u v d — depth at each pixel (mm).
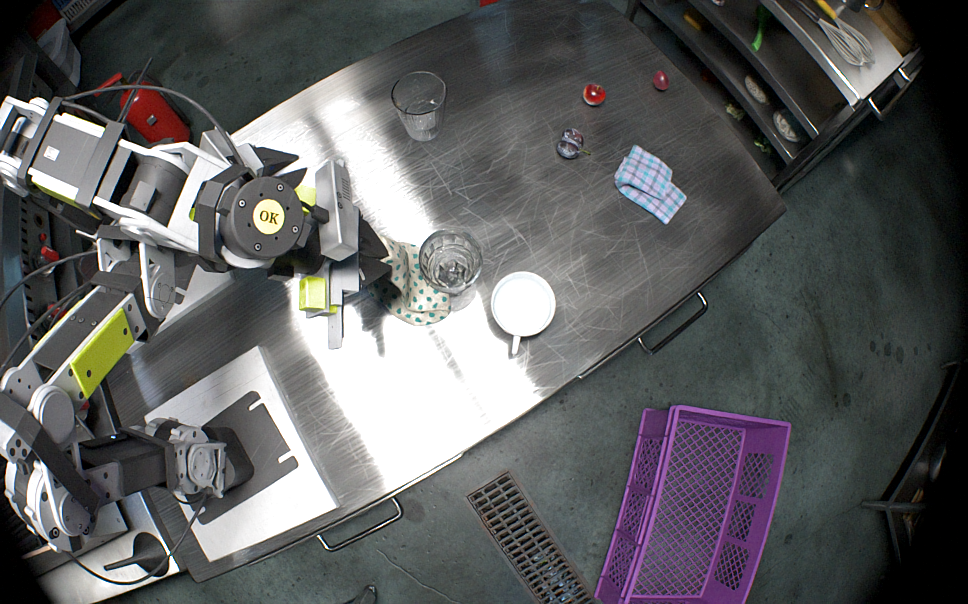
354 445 633
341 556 1207
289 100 789
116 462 324
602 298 683
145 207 321
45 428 224
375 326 678
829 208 1478
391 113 773
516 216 718
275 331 678
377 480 620
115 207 321
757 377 1319
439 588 1180
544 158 744
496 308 663
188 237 333
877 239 1442
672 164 741
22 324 497
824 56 594
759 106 915
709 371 1331
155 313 389
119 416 639
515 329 663
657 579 1157
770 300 1385
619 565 1090
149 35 1813
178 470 422
